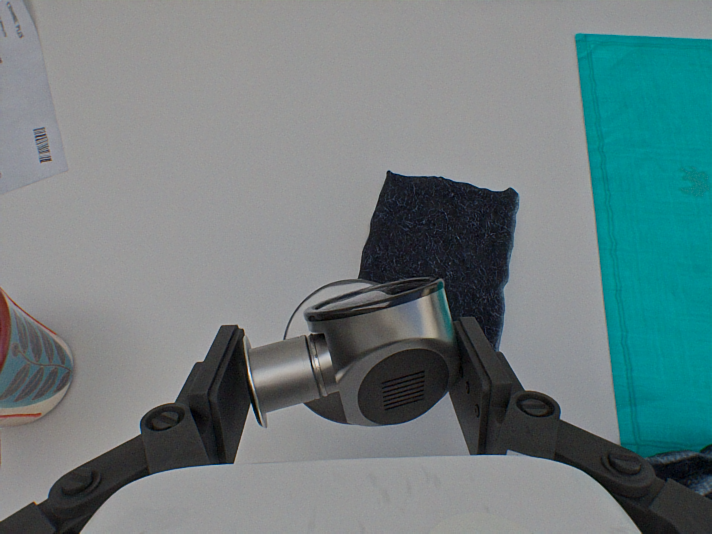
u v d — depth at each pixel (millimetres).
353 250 340
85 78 408
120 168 372
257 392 134
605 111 377
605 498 83
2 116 395
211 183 365
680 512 96
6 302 240
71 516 100
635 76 389
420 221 331
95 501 101
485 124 377
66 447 296
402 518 77
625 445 286
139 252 345
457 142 372
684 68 391
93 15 436
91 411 304
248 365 134
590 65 395
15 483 289
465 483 85
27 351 253
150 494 86
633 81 387
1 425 268
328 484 86
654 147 363
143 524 79
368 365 130
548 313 318
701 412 291
